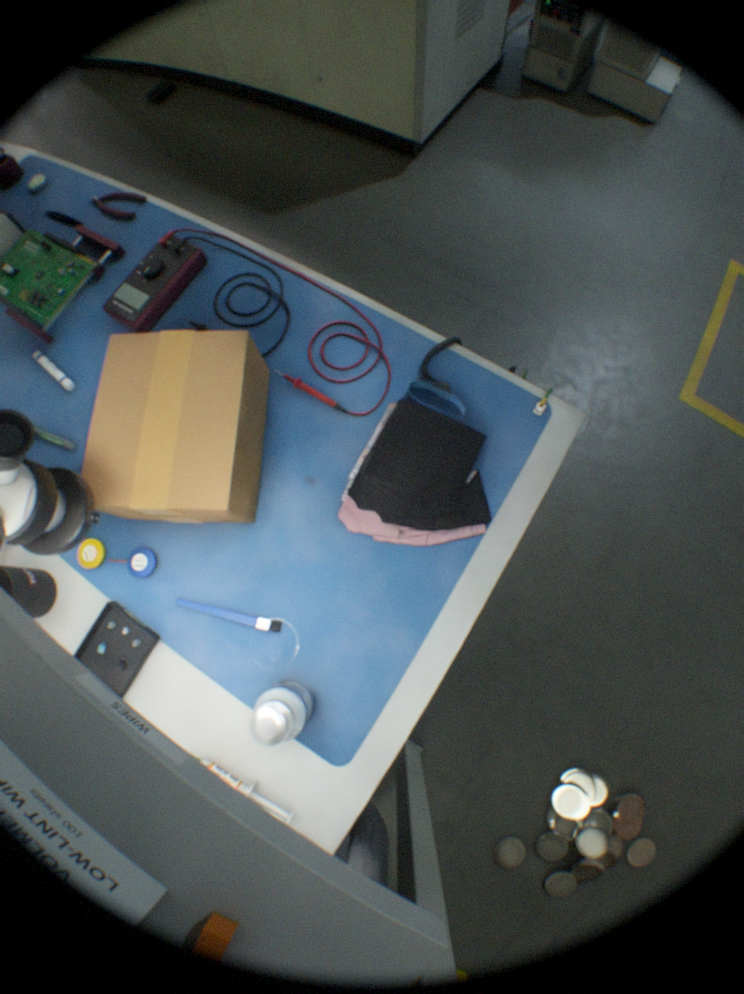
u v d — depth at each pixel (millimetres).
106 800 185
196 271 719
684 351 1645
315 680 566
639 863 1200
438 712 1364
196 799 185
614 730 1325
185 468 528
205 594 598
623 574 1447
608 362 1642
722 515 1482
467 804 1290
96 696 203
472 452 613
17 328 722
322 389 668
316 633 580
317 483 631
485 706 1363
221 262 734
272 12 1490
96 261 721
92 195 795
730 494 1499
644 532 1479
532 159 1915
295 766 541
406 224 1833
